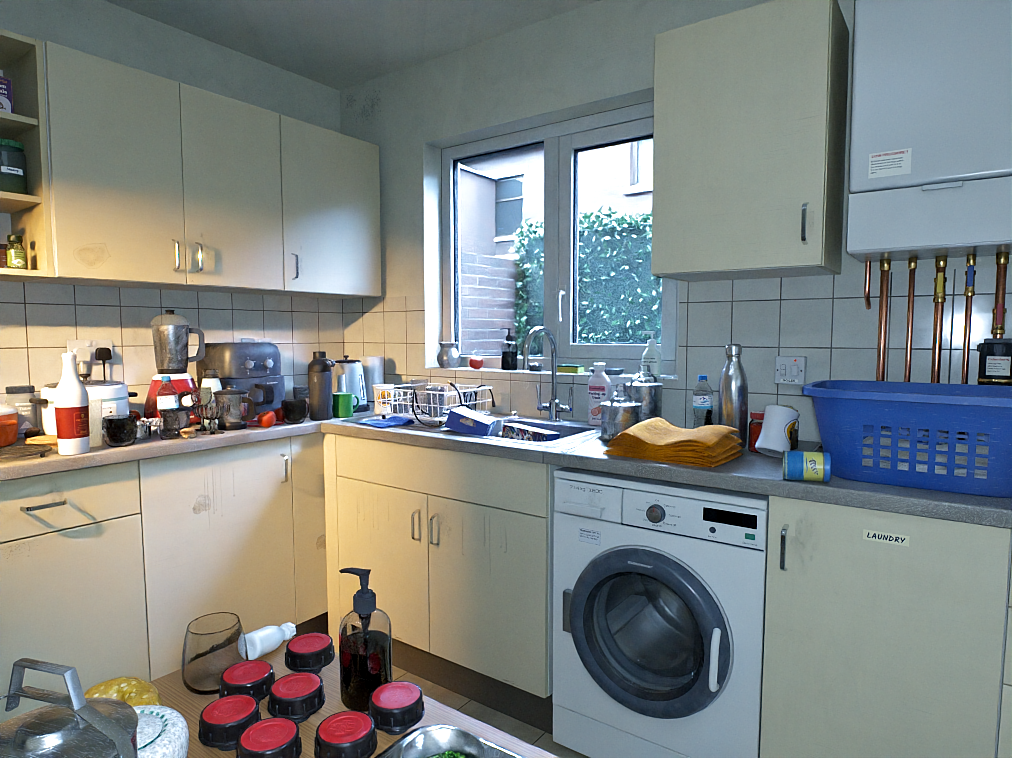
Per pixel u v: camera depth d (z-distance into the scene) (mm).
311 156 2622
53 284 2169
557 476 1818
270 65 2802
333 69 2861
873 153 1550
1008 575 1225
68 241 1923
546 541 1847
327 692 868
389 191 2958
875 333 1833
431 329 2915
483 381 2701
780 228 1668
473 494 1993
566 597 1793
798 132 1627
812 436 1951
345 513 2370
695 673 1586
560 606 1843
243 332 2757
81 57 1926
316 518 2413
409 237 2901
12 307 2077
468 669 2136
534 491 1855
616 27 2242
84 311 2251
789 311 1967
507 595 1939
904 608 1315
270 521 2250
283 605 2309
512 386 2613
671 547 1628
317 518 2417
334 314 3153
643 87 2198
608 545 1736
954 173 1458
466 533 2021
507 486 1912
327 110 3061
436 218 2909
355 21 2420
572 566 1809
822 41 1580
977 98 1423
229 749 744
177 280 2198
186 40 2496
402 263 2938
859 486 1372
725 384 1798
